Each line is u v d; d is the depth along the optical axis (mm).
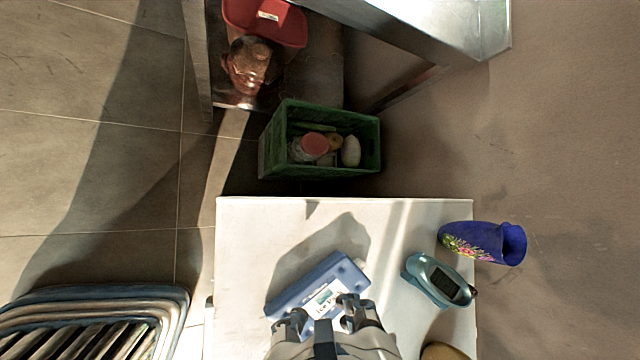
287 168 736
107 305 715
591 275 395
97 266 840
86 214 833
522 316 481
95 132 855
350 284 318
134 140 908
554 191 442
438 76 626
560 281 430
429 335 433
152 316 736
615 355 368
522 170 490
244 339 278
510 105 514
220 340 266
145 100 931
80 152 833
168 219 949
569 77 428
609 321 375
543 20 466
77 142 830
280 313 270
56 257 792
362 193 1032
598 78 395
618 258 369
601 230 386
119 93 893
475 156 581
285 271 306
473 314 502
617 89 376
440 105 679
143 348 642
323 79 1105
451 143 642
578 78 417
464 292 410
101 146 861
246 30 785
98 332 642
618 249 369
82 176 832
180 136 984
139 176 910
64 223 805
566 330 421
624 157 367
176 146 974
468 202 512
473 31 534
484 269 552
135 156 907
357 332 169
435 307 444
